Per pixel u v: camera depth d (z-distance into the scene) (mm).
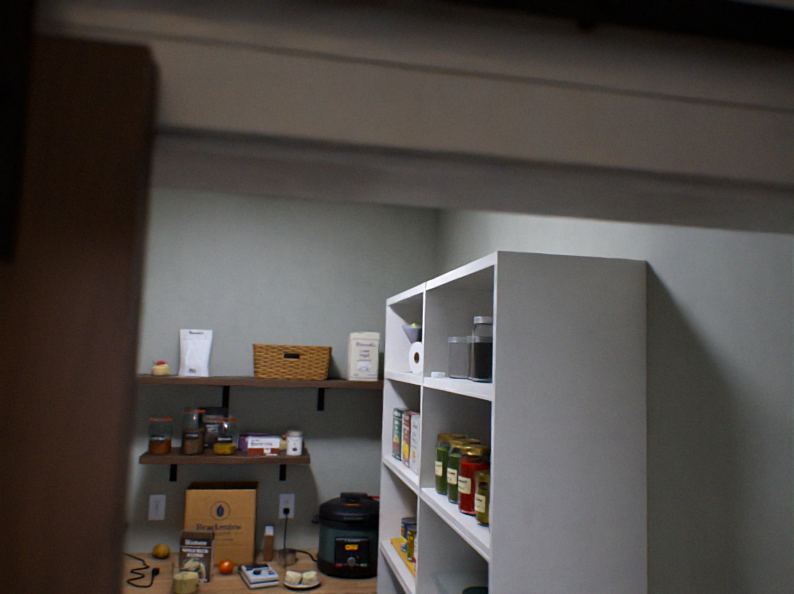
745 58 652
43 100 471
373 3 580
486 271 1643
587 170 625
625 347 1471
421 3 589
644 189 637
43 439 452
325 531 2839
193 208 3223
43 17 525
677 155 628
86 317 464
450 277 1808
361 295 3349
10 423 449
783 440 1081
